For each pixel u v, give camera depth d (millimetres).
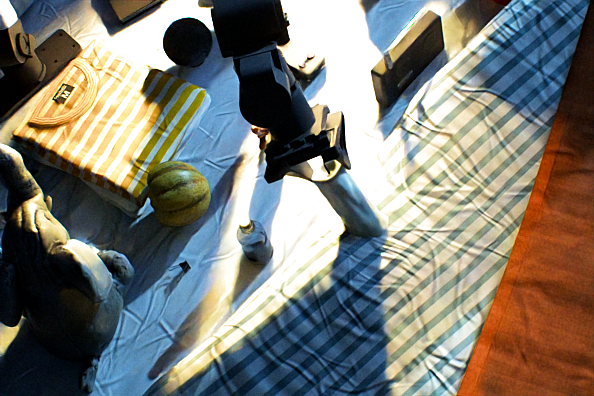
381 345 1236
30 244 1234
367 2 1594
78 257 1243
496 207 1306
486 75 1386
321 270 1266
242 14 1102
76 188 1517
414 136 1377
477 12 1547
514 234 1284
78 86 1558
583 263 1233
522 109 1366
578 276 1226
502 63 1387
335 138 1168
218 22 1104
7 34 1490
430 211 1312
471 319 1238
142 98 1525
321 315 1249
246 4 1102
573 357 1177
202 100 1511
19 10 1665
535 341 1196
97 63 1581
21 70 1575
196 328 1369
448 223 1302
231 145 1504
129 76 1554
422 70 1503
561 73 1383
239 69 1110
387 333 1241
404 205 1322
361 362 1232
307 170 1271
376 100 1491
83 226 1482
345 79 1528
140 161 1469
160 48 1622
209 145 1511
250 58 1097
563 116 1338
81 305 1296
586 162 1300
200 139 1519
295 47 1550
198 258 1422
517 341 1200
